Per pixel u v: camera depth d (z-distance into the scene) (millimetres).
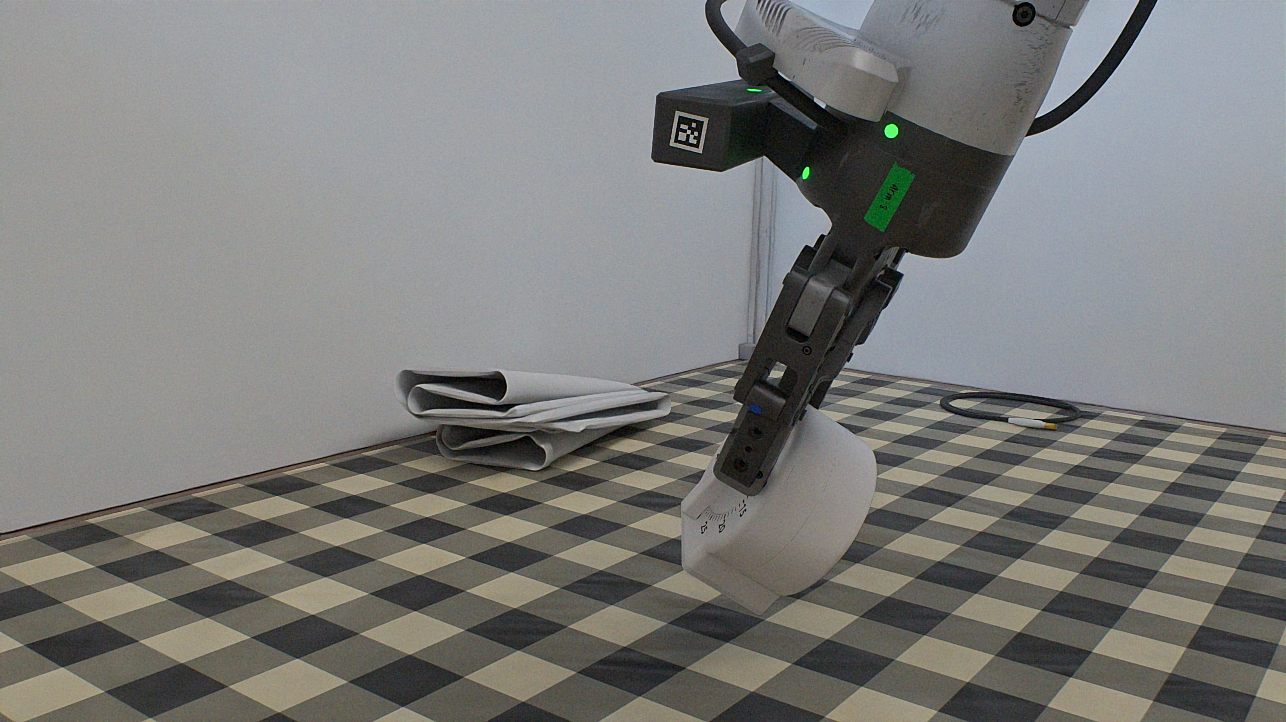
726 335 1300
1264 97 1005
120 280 705
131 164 701
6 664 501
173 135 721
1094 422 1048
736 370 1252
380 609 573
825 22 415
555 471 832
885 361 1258
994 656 540
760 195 1306
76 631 537
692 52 1171
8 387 659
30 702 468
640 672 512
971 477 850
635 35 1091
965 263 1188
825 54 375
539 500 761
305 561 636
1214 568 669
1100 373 1121
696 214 1217
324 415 848
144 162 707
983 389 1191
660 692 493
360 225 851
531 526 708
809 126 448
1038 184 1133
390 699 480
